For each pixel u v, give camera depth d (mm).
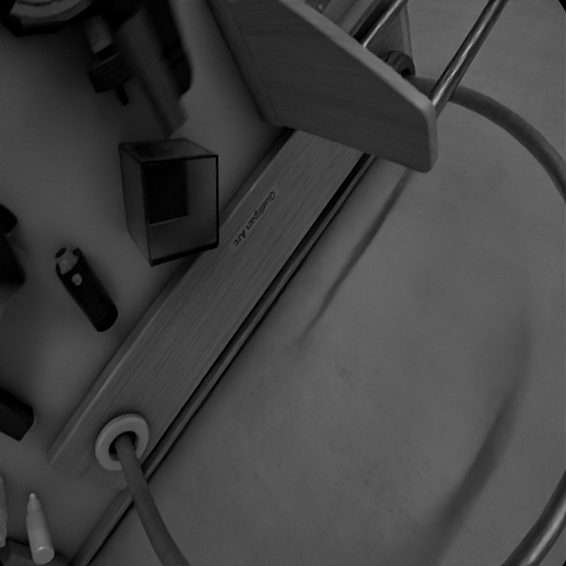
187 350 426
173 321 394
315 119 313
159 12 57
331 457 396
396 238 498
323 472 392
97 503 441
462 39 647
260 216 428
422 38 708
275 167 415
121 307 365
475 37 251
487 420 339
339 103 269
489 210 449
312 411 434
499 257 413
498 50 586
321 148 460
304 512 380
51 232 286
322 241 561
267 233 448
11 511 344
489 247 425
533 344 349
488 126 515
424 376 391
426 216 492
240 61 339
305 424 430
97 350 362
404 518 333
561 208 399
